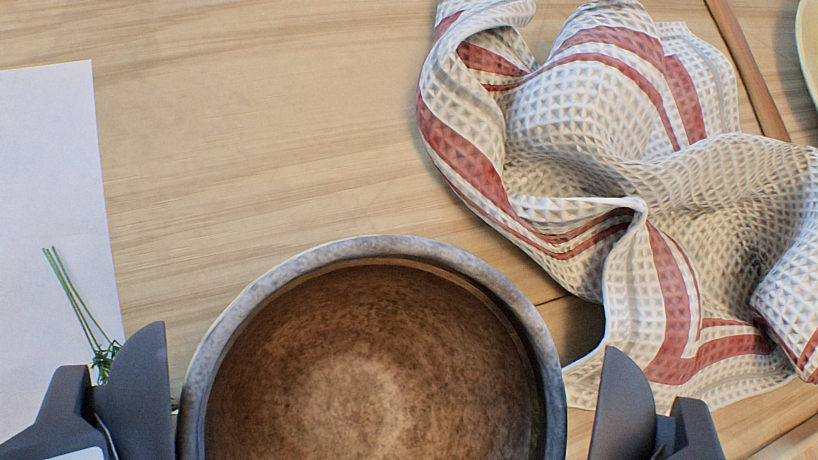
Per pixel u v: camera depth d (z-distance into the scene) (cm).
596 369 18.9
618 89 17.4
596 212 17.8
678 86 24.7
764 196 22.7
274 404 15.8
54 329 15.5
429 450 16.5
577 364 18.7
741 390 22.5
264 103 19.2
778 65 29.6
